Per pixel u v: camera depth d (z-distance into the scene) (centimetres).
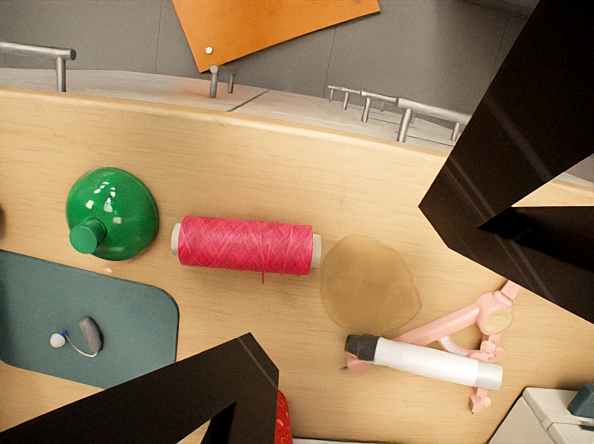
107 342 22.9
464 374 18.7
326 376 24.2
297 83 98.3
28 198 19.0
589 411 22.1
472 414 26.3
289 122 19.2
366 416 26.1
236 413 5.1
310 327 22.4
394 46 93.8
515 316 22.3
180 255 17.4
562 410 22.8
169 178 18.6
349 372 24.1
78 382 24.6
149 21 91.0
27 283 21.1
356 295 21.4
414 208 19.2
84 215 17.0
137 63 95.6
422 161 18.2
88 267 20.8
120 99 18.6
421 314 22.1
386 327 22.5
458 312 21.6
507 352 23.6
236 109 32.1
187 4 88.4
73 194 17.3
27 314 22.1
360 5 88.5
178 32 92.4
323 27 91.0
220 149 18.0
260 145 17.9
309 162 18.3
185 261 17.7
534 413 23.5
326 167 18.4
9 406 26.5
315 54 95.1
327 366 23.8
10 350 23.5
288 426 22.4
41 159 18.1
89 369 24.0
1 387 25.6
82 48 93.4
